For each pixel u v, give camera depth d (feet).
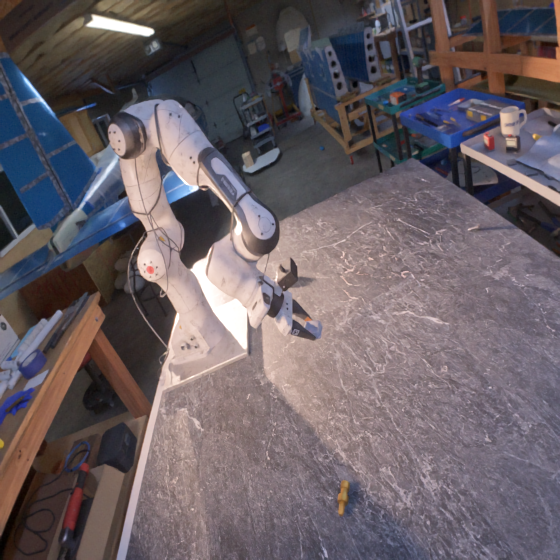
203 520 2.488
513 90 6.343
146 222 3.544
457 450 2.136
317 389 2.985
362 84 27.832
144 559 2.411
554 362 2.250
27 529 4.584
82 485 5.112
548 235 4.638
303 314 3.136
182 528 2.499
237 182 2.624
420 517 1.945
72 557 4.437
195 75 30.177
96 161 19.787
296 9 28.701
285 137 24.497
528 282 2.863
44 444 7.408
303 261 4.711
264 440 2.815
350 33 15.723
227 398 3.349
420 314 3.137
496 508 1.797
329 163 16.317
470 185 5.344
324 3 28.635
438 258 3.610
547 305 2.609
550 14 5.134
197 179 2.676
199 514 2.538
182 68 29.835
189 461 2.958
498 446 2.037
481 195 5.966
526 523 1.672
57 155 8.367
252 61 30.237
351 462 2.383
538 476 1.807
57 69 14.753
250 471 2.651
